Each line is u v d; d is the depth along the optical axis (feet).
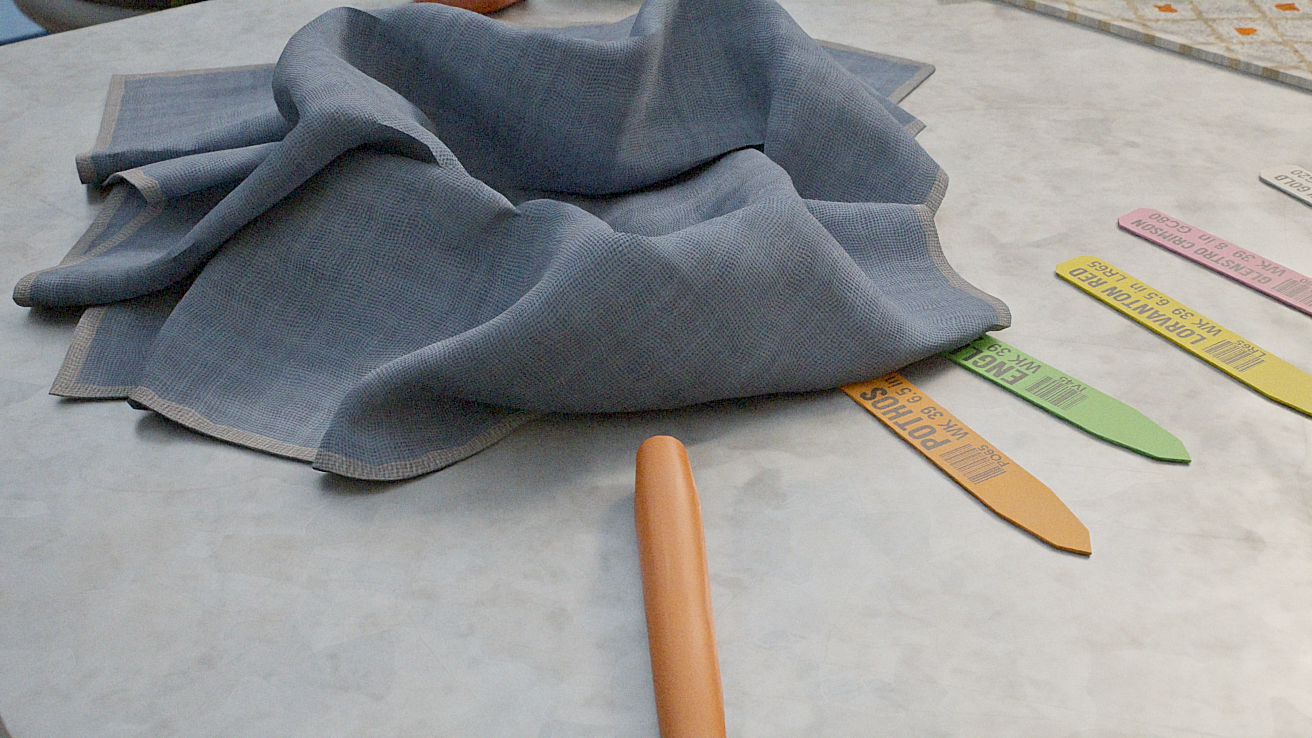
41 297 1.449
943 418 1.320
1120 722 1.039
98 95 1.888
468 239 1.405
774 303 1.318
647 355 1.281
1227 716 1.043
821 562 1.174
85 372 1.378
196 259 1.425
